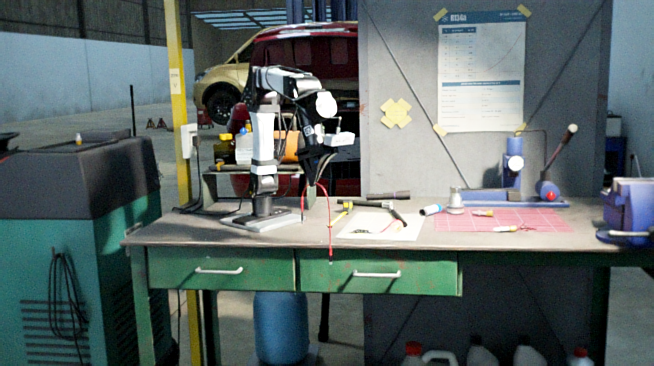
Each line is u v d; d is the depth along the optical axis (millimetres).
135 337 2268
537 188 2015
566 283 2226
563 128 2126
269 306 2542
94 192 1994
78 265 2012
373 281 1622
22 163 1965
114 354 2115
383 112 2208
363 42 2171
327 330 2973
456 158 2200
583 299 2228
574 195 2164
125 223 2197
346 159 2929
